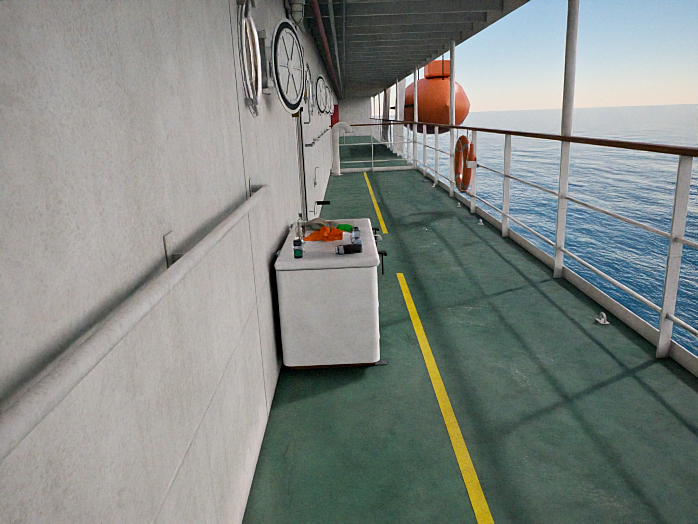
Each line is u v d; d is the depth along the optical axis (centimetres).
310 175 496.3
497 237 542.4
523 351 285.5
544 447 203.9
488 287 390.9
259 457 205.1
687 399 232.3
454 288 391.8
